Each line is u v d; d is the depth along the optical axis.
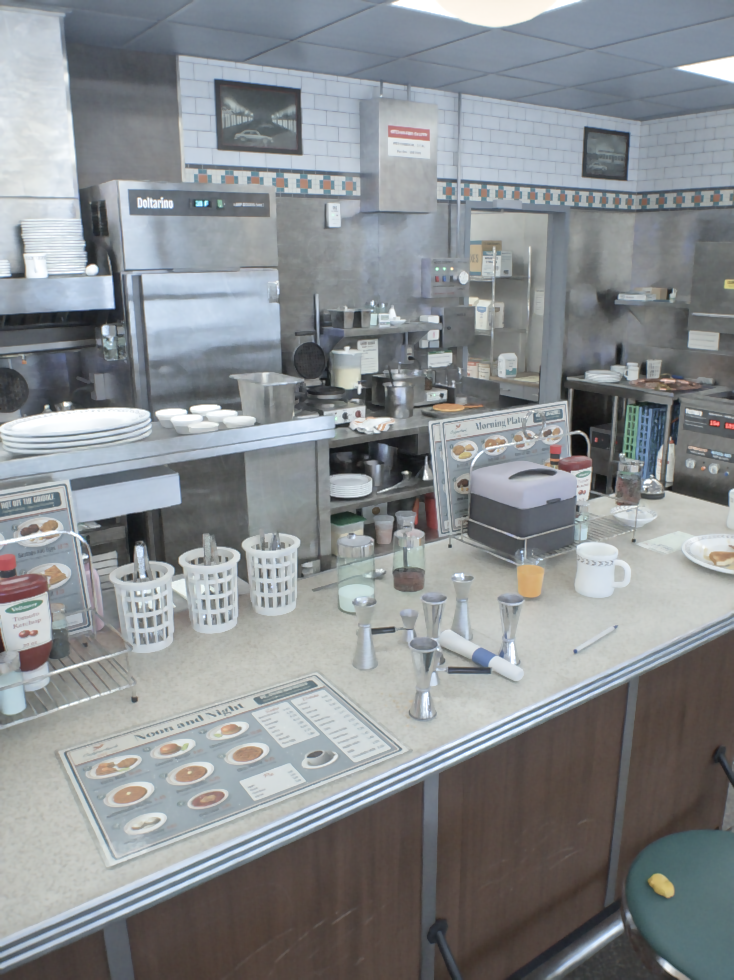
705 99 5.004
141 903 0.897
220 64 3.971
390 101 4.373
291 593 1.565
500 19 1.238
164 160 3.923
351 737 1.159
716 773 2.273
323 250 4.560
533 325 7.087
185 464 3.521
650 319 6.107
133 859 0.924
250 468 1.673
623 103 5.179
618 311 6.189
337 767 1.091
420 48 3.794
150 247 3.213
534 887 1.849
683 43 3.665
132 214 3.139
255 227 3.458
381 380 4.754
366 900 1.516
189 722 1.198
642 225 6.015
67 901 0.860
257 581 1.545
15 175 3.162
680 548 1.892
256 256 3.492
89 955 1.181
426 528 4.770
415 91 4.673
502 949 1.833
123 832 0.965
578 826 1.898
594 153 5.641
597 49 3.781
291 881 1.389
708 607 1.576
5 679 1.148
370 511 4.836
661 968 1.173
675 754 2.099
